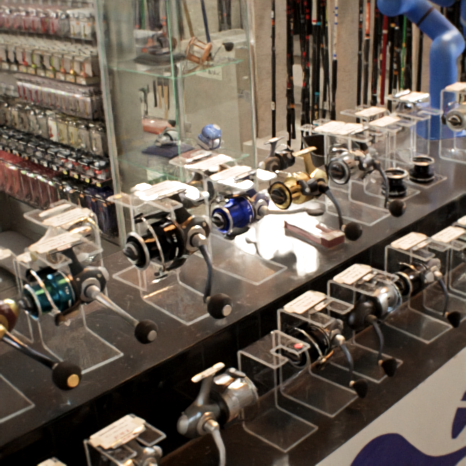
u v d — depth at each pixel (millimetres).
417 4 2283
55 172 3407
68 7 3044
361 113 1911
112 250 3397
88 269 1287
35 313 1248
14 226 4030
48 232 1398
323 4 4774
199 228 1419
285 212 1527
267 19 4875
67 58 2948
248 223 1507
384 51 4134
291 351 1340
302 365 1404
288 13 4541
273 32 4656
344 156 1729
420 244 1625
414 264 1628
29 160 3616
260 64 4933
